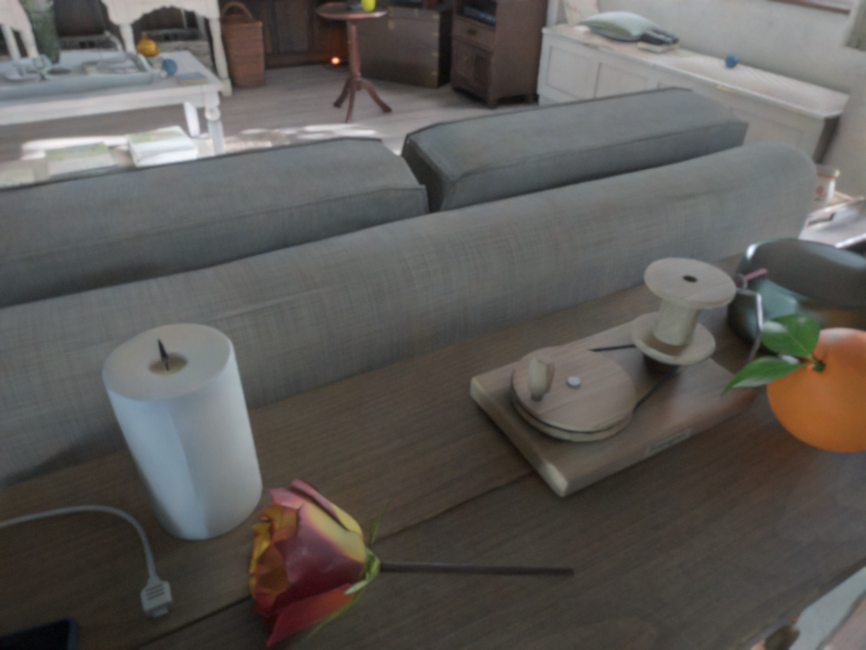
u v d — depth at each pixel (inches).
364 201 26.68
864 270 24.92
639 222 28.82
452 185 28.55
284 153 27.93
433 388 22.16
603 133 32.69
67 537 16.85
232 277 22.30
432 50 160.63
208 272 22.69
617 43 128.09
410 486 18.57
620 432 19.19
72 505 17.69
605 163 32.62
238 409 15.79
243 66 159.26
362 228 27.53
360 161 27.88
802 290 27.06
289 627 13.41
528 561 16.64
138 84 92.67
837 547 17.26
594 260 28.07
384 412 21.10
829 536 17.54
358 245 24.18
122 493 18.08
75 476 18.54
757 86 104.07
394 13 159.95
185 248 23.96
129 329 20.07
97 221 22.95
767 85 103.04
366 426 20.54
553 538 17.24
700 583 16.25
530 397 19.25
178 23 161.39
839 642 46.89
